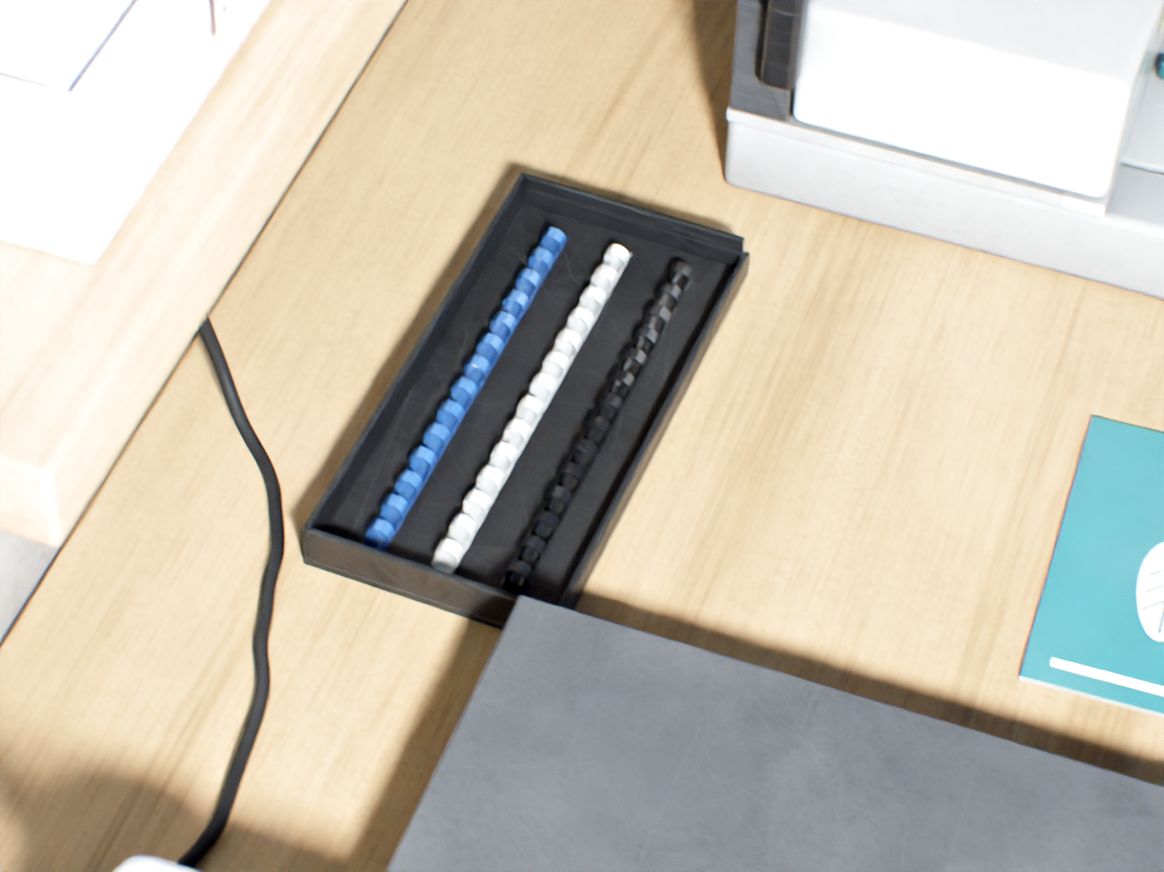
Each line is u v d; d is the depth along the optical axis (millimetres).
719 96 1399
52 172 560
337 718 1148
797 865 1056
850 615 1189
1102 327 1302
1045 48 1252
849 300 1309
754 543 1213
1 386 554
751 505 1227
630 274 1311
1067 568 1205
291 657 1167
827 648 1177
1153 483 1238
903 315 1304
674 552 1209
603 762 1084
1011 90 1257
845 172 1323
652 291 1304
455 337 1282
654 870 1053
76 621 1177
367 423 1223
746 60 1297
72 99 544
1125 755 1146
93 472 561
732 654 1174
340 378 1270
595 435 1245
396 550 1201
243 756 1127
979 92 1264
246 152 599
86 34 543
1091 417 1266
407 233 1331
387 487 1223
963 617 1190
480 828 1063
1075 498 1231
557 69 1409
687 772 1082
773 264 1324
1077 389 1277
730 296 1295
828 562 1208
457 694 1157
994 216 1311
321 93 627
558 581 1192
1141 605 1193
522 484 1226
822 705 1105
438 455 1232
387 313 1297
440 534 1207
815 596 1195
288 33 625
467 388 1250
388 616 1183
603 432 1237
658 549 1210
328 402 1260
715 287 1307
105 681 1157
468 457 1236
